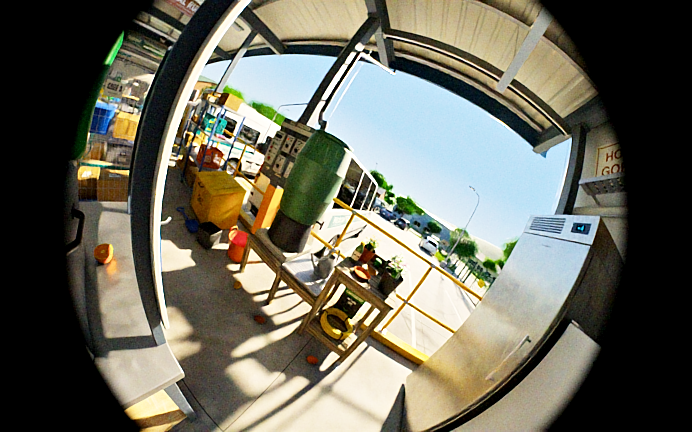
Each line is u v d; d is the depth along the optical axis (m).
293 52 3.359
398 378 1.294
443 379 0.851
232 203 1.940
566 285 0.363
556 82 0.697
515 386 0.393
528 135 1.734
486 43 1.121
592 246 0.263
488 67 1.159
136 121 0.641
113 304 0.143
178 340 0.638
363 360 1.382
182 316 0.793
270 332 1.198
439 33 1.475
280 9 1.994
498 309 0.821
